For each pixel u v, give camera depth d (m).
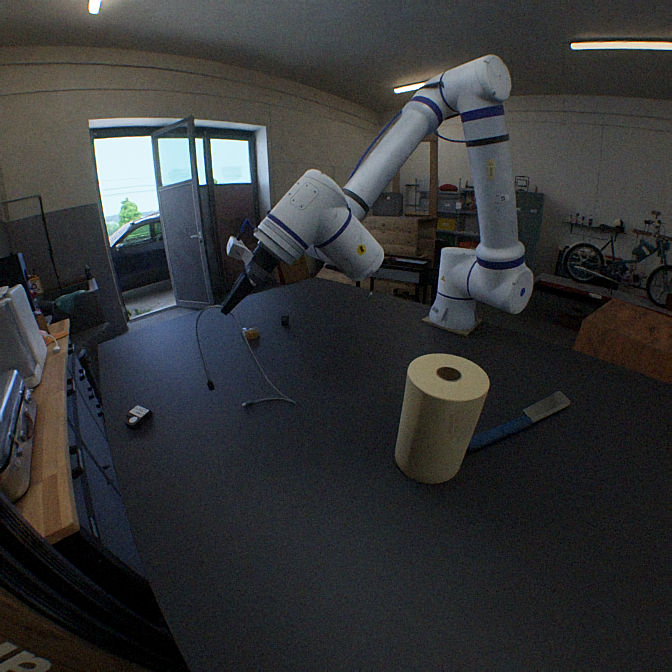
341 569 0.317
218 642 0.220
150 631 0.439
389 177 0.632
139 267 4.415
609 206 3.267
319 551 0.344
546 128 3.503
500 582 0.266
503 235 0.680
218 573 0.305
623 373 0.655
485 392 0.365
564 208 3.857
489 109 0.497
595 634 0.163
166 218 3.458
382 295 1.402
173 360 0.864
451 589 0.273
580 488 0.366
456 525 0.361
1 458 0.342
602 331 0.993
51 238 2.311
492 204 0.644
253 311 1.252
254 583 0.297
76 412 0.906
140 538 0.336
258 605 0.269
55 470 0.458
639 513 0.282
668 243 1.889
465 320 0.971
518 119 3.767
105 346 0.972
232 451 0.526
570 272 2.920
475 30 2.075
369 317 1.142
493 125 0.518
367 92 4.388
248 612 0.259
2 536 0.228
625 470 0.366
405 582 0.292
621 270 2.420
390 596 0.277
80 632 0.260
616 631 0.154
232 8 1.821
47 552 0.299
